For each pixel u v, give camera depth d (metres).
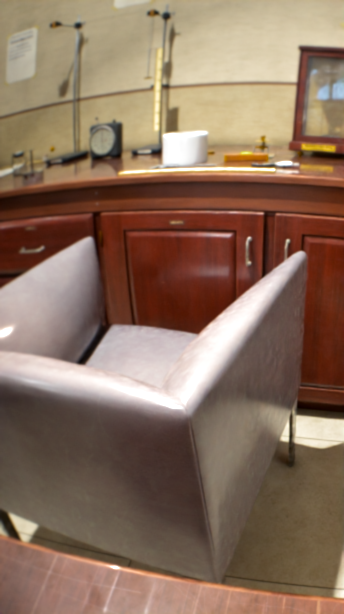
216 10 1.446
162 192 1.274
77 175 1.298
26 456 0.736
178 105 1.731
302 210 1.313
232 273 1.431
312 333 1.549
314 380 1.661
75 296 1.061
